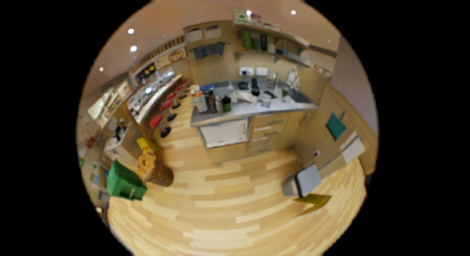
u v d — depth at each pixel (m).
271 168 1.185
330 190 0.560
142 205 0.731
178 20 0.571
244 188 1.062
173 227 0.624
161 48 1.799
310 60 1.837
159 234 0.431
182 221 0.733
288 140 1.096
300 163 1.126
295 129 0.914
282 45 0.470
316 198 0.442
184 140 1.667
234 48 0.596
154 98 1.742
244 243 0.499
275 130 0.840
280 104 0.655
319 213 0.412
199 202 0.963
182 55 2.522
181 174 1.237
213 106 0.584
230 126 0.757
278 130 0.865
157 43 1.321
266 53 0.509
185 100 2.759
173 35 1.373
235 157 1.175
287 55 0.514
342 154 0.301
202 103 0.583
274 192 0.952
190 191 1.066
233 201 0.961
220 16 0.872
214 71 0.778
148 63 2.069
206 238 0.576
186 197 1.002
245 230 0.655
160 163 0.982
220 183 1.137
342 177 0.522
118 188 0.347
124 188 0.497
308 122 0.851
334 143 0.452
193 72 0.739
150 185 1.056
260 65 0.755
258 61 0.717
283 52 0.510
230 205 0.927
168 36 1.255
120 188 0.384
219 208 0.907
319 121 0.688
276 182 1.038
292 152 1.281
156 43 1.269
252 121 0.740
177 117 2.186
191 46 0.507
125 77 1.595
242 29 0.378
